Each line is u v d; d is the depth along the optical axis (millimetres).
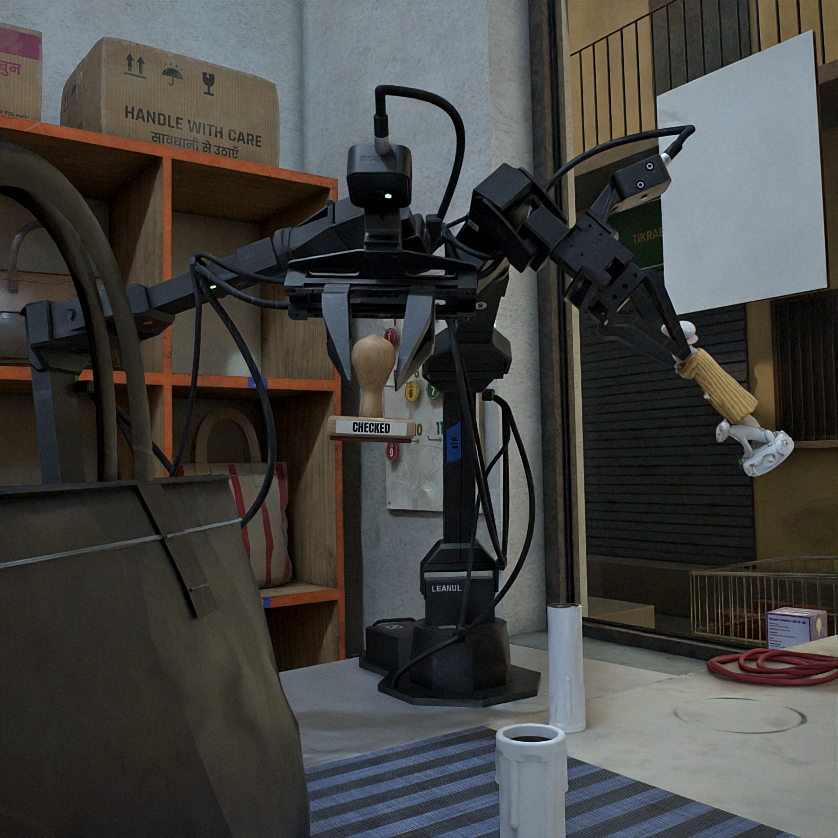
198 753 291
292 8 2369
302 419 2062
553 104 1766
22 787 212
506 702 1054
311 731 954
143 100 1761
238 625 356
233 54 2259
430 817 533
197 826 277
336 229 760
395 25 2003
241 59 2271
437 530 1846
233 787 306
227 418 1980
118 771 248
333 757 867
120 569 293
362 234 766
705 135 1470
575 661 705
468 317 695
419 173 1917
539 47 1769
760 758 628
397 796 568
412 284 678
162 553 323
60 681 242
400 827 519
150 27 2131
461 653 1082
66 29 2012
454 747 665
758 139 1387
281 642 2137
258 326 2252
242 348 779
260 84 1930
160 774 267
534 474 1738
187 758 284
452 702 1042
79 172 1835
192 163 1801
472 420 1030
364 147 637
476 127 1757
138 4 2116
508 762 364
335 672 1228
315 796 571
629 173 745
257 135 1917
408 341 638
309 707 1051
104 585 281
